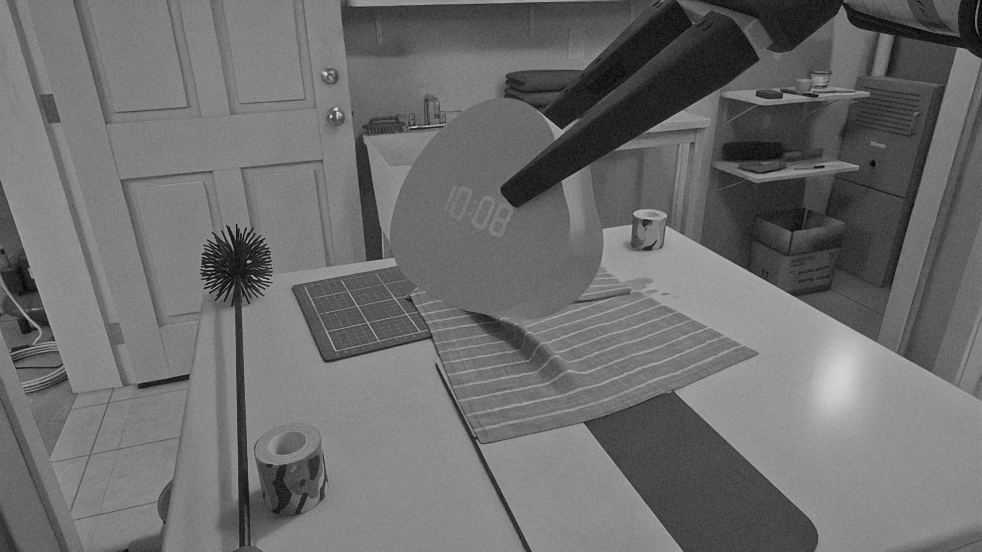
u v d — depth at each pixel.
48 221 2.134
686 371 0.669
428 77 2.436
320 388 0.654
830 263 3.020
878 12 0.407
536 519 0.484
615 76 0.316
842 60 3.026
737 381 0.653
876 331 2.714
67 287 2.233
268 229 2.353
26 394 2.388
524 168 0.267
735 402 0.620
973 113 1.624
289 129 2.240
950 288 1.813
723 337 0.733
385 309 0.808
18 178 2.058
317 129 2.274
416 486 0.522
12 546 1.086
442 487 0.521
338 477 0.533
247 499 0.480
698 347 0.714
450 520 0.488
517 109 0.286
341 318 0.787
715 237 3.197
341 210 2.418
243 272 0.812
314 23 2.139
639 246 0.987
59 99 1.968
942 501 0.497
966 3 0.240
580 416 0.597
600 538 0.466
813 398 0.624
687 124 2.364
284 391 0.650
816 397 0.626
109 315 2.316
